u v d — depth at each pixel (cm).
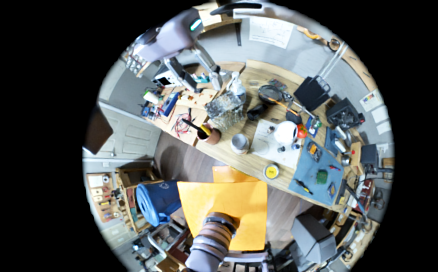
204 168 115.9
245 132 30.6
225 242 22.8
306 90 20.6
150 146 114.5
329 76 11.7
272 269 90.2
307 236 55.1
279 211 102.4
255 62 26.8
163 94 38.7
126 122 45.6
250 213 36.5
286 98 27.0
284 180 28.6
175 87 37.1
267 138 29.6
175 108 35.4
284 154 28.8
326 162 25.9
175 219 122.2
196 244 17.9
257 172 29.8
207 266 11.0
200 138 25.4
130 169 71.5
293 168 28.3
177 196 91.7
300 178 27.5
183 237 65.1
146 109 41.1
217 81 8.0
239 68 32.1
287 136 23.6
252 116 27.0
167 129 35.4
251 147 30.2
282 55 17.4
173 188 92.0
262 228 35.5
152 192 56.8
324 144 26.5
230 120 26.5
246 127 30.6
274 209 103.5
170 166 124.1
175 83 32.2
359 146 15.4
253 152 30.0
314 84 16.0
